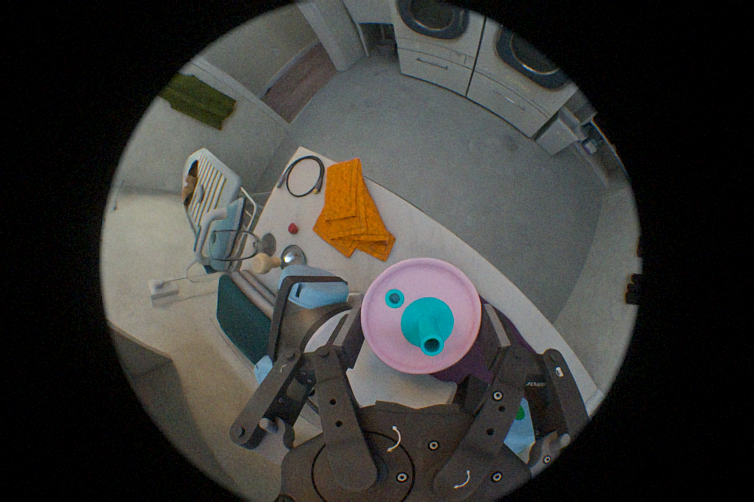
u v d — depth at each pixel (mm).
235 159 1089
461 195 1091
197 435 111
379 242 344
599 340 382
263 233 420
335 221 340
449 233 316
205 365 284
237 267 740
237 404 264
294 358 73
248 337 335
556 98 320
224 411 220
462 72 687
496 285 299
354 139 1230
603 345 328
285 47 961
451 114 1021
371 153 1211
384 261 350
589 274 711
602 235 619
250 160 1240
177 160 594
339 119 1243
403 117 1119
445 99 1008
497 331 67
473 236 1097
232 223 453
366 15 444
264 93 1434
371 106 1166
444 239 319
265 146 1274
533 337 278
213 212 378
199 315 388
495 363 62
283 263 351
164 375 155
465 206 1092
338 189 327
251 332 328
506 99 671
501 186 1003
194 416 146
